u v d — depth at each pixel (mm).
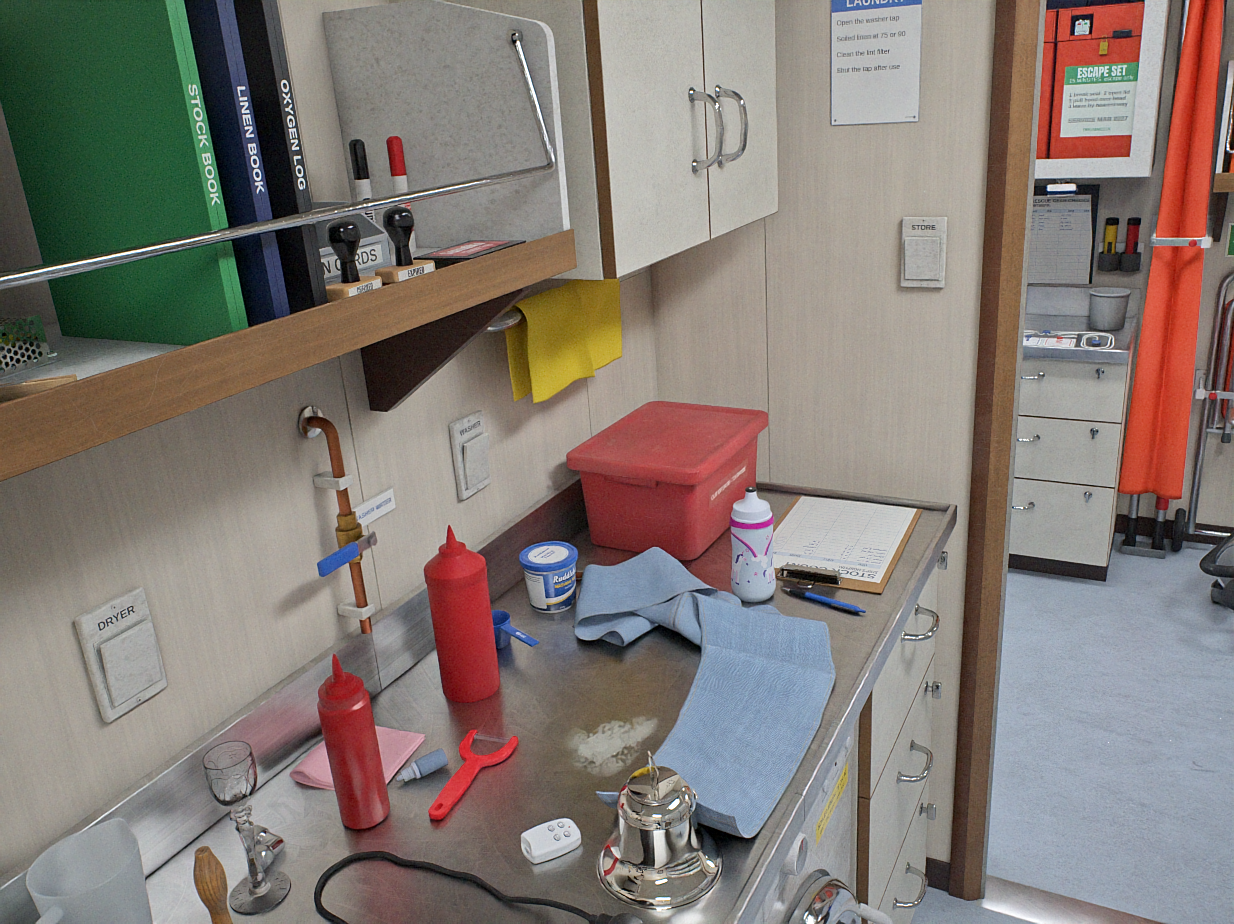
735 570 1551
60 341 876
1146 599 3287
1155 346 3263
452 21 1130
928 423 1872
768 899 1215
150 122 758
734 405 2045
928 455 1893
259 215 803
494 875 1055
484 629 1334
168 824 1104
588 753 1236
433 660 1463
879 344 1865
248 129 785
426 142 1200
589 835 1101
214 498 1143
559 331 1603
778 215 1871
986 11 1603
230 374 758
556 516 1761
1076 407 3210
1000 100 1624
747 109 1604
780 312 1933
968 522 1901
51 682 992
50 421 638
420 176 1220
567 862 1065
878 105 1723
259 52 802
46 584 977
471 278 1005
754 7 1585
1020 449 3336
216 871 882
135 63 744
